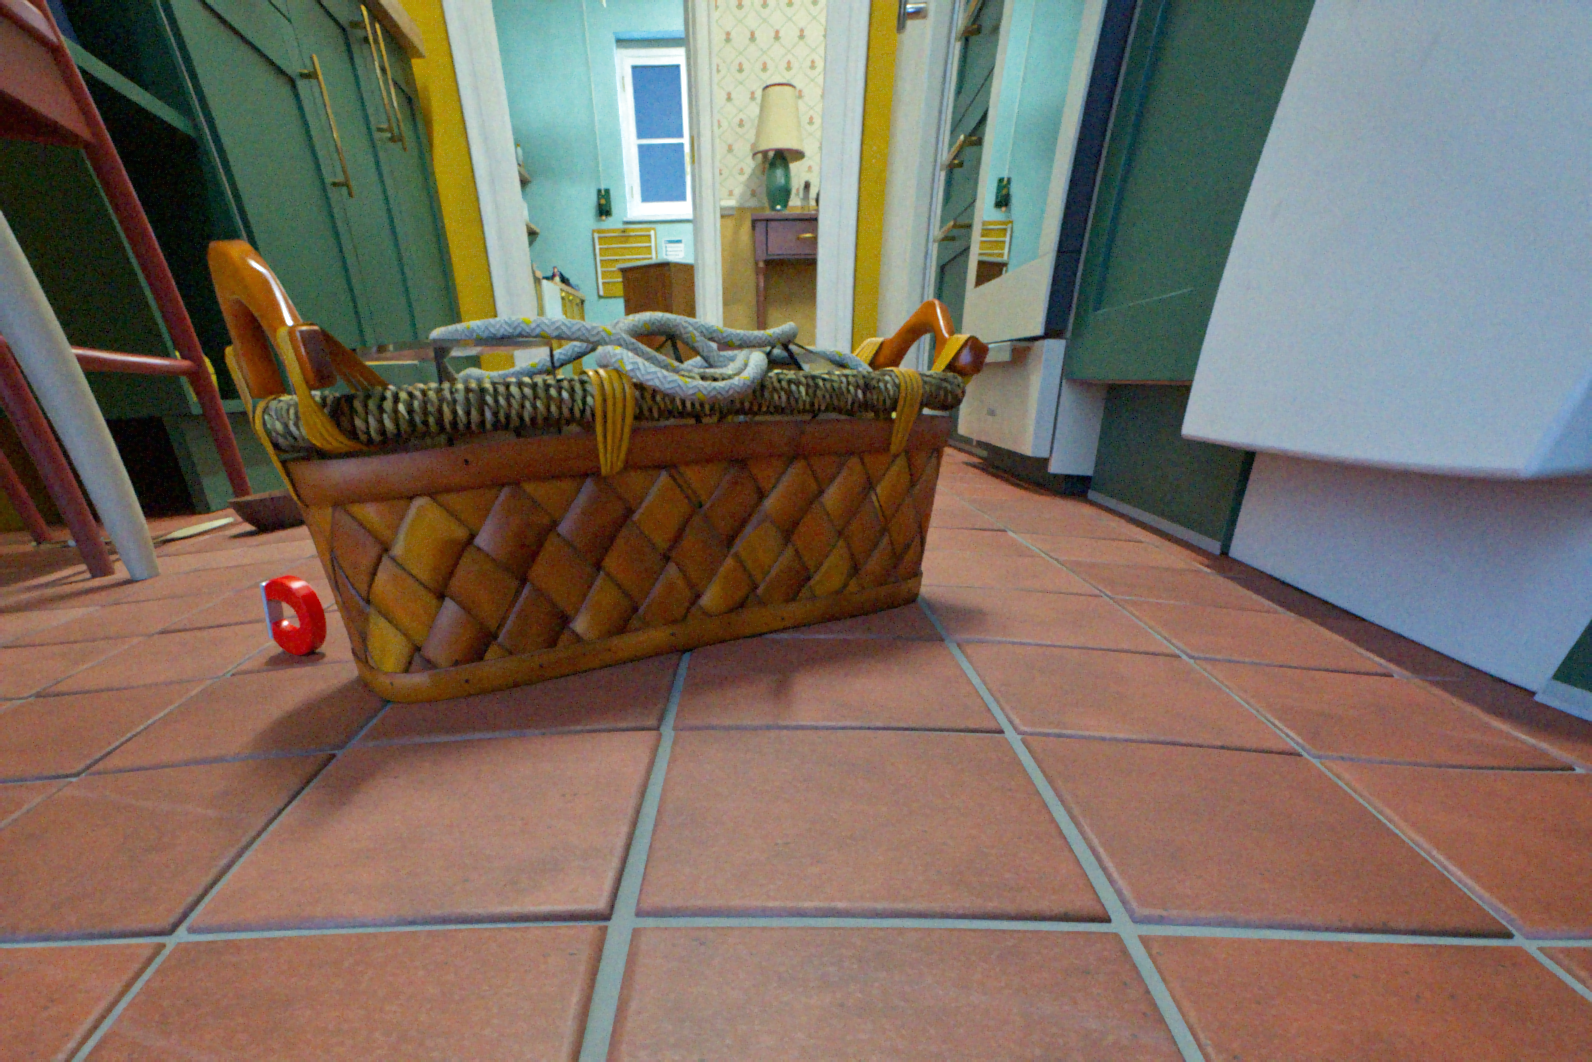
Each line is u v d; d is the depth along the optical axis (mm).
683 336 396
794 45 3226
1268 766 351
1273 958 241
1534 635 450
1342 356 497
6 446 1321
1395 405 455
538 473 353
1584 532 425
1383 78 483
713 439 384
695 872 276
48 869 301
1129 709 399
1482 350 404
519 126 6028
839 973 235
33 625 677
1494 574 474
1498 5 422
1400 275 456
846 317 2391
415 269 2027
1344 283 497
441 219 2189
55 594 797
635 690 413
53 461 797
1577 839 303
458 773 342
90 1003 233
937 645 473
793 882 270
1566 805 329
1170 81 752
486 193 2204
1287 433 551
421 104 2115
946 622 512
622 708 393
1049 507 1001
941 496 1039
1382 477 561
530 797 321
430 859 287
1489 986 231
